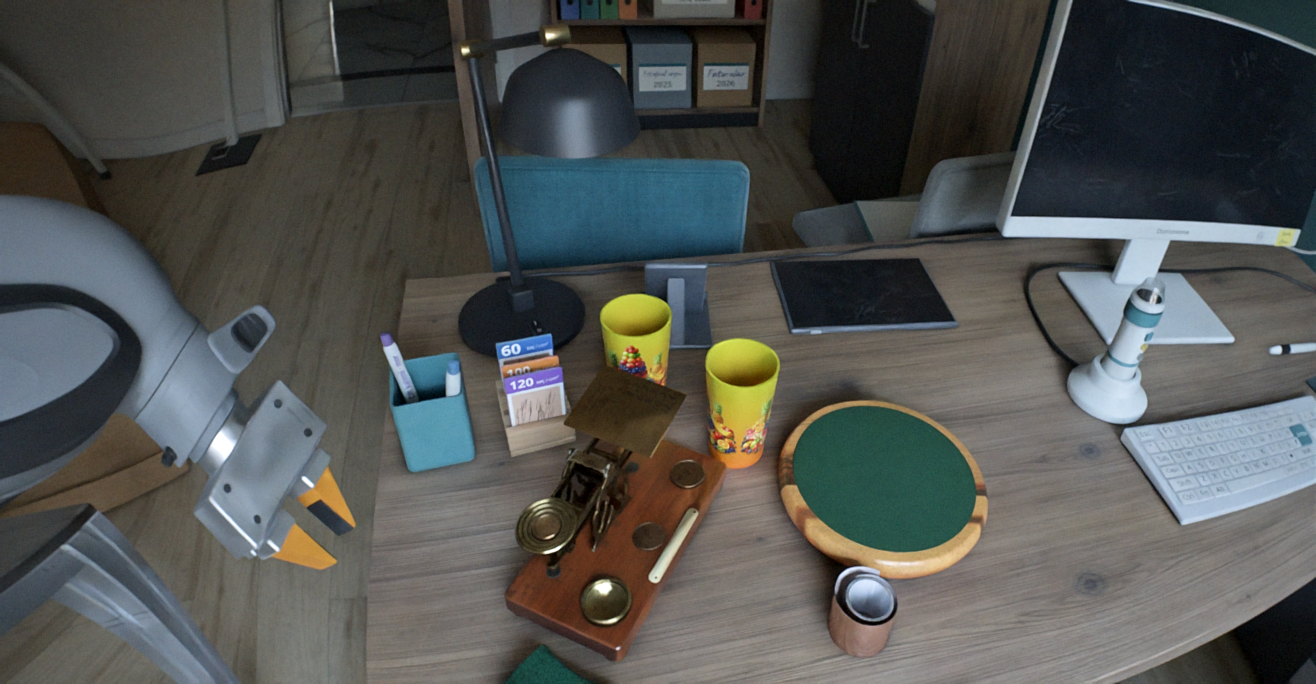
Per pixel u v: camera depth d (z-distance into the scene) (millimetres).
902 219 1899
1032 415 972
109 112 2755
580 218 1277
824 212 1915
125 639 790
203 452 430
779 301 1118
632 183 1243
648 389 771
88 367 345
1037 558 798
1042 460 911
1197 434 940
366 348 2062
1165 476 883
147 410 396
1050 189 1048
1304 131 1035
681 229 1312
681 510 770
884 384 993
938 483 816
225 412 443
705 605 722
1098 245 1335
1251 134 1031
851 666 687
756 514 810
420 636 666
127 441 1468
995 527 826
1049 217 1076
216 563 1446
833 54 2764
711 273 1160
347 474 1720
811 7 3522
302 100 3324
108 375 351
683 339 1004
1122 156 1031
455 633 674
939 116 2268
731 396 785
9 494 362
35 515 694
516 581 691
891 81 2336
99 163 2672
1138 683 1477
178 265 2272
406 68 3662
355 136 3052
